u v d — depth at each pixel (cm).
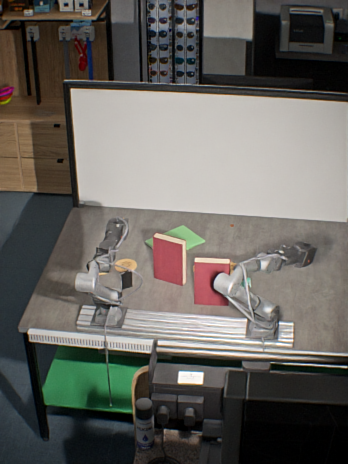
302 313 332.7
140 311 329.0
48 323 328.9
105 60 540.8
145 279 354.4
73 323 328.9
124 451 362.0
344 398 49.4
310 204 390.1
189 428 248.5
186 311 335.1
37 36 511.4
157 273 352.8
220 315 332.5
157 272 352.5
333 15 569.6
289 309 335.2
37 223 529.4
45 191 556.1
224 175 388.0
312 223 391.9
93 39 508.5
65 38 507.2
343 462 49.3
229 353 250.3
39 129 530.0
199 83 499.6
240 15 470.5
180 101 369.6
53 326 327.3
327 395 49.7
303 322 327.7
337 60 541.0
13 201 554.1
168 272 349.4
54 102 550.4
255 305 302.1
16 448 363.0
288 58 544.9
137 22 528.0
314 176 381.2
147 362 380.4
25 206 548.1
